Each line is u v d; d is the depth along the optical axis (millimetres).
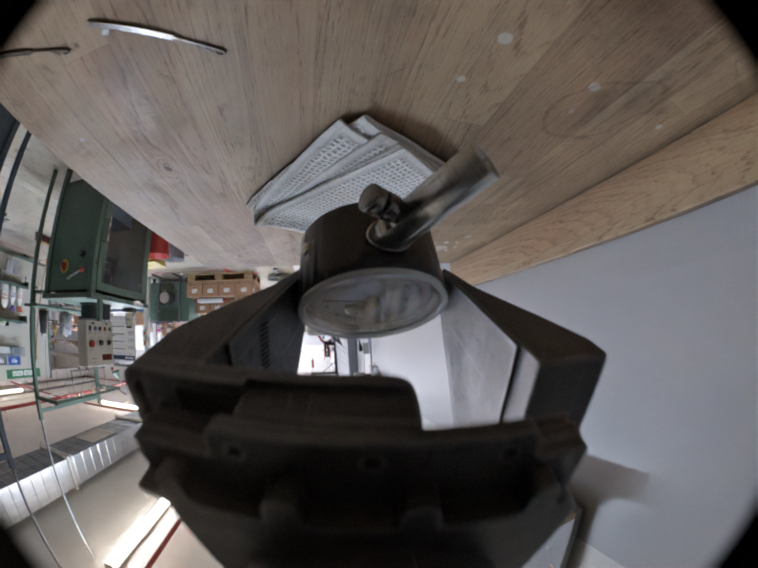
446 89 171
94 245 1141
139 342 5819
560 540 282
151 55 101
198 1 78
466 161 70
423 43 131
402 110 195
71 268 1101
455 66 149
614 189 267
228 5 88
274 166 259
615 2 65
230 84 147
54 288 1053
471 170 70
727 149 103
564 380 55
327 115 196
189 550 1300
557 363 53
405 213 85
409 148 225
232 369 51
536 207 383
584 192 317
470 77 157
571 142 218
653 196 212
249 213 361
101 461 1942
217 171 250
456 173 72
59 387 4683
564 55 121
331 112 193
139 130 161
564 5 84
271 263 639
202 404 51
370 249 94
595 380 55
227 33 106
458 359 101
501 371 68
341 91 171
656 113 143
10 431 1478
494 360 72
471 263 641
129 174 213
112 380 7198
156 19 78
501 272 529
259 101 169
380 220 92
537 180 301
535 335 65
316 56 138
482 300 89
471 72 153
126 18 66
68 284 1085
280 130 206
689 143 148
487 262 577
